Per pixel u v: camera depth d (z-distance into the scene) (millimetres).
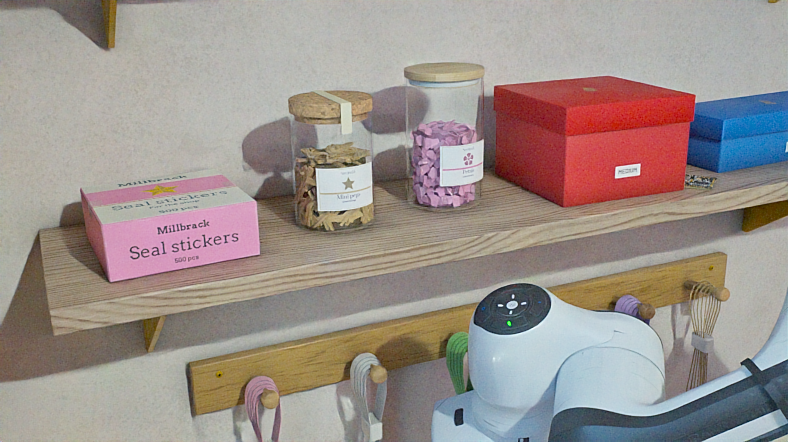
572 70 1029
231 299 696
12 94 786
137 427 932
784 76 1174
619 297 1132
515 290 767
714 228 1203
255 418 914
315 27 885
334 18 890
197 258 716
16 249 827
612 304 1141
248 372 948
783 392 618
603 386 703
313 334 989
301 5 872
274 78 883
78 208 840
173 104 848
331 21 890
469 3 948
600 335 743
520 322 731
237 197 737
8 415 871
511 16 974
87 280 695
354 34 904
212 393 938
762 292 1283
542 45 1002
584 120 826
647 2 1045
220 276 696
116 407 916
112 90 821
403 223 816
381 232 792
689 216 876
